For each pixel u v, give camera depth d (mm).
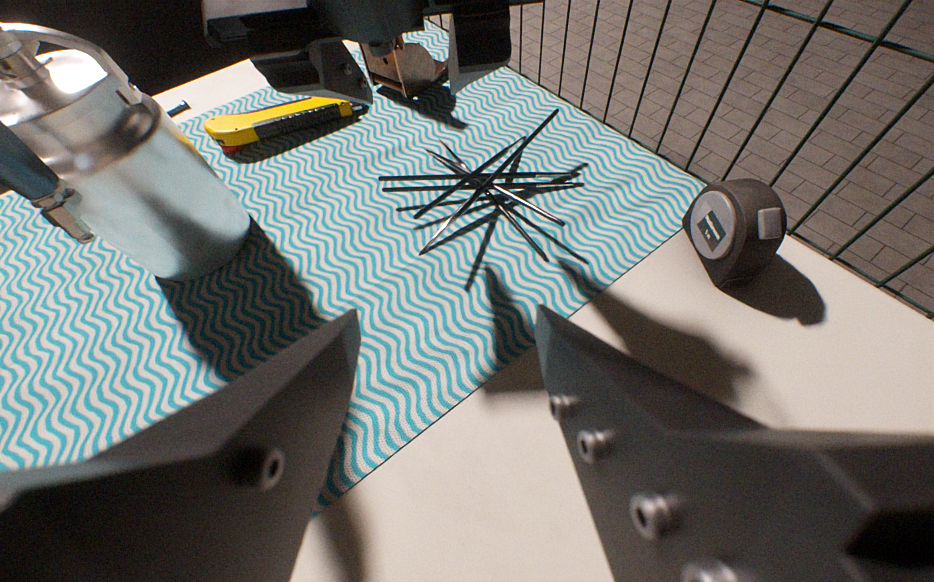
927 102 1524
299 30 192
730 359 270
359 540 227
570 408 87
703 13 2027
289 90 209
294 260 345
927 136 1422
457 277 322
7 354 312
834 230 1224
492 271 323
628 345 281
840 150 1414
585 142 403
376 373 282
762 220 254
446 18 2198
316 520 234
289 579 72
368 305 314
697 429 56
